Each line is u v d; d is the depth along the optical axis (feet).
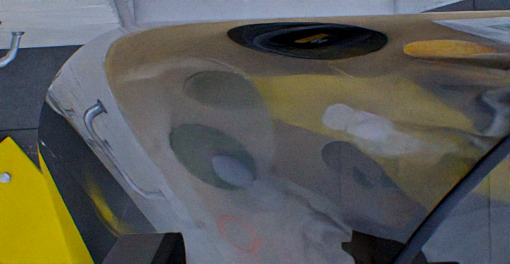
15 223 4.807
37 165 4.847
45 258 4.838
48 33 3.554
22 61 4.804
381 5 4.662
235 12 4.570
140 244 0.301
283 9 4.600
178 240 0.311
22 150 4.832
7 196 4.793
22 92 4.814
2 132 4.813
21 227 4.812
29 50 4.806
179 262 0.311
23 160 4.793
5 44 4.118
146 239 0.307
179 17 4.537
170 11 4.529
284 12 4.601
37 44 4.281
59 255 4.846
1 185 4.786
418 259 0.268
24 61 4.806
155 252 0.291
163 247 0.296
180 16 4.537
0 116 4.807
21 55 4.802
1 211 4.794
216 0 4.555
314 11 4.620
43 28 3.268
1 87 4.799
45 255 4.837
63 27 3.280
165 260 0.281
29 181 4.803
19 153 4.788
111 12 2.774
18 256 4.819
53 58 4.824
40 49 4.812
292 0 4.603
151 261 0.281
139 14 4.511
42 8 2.506
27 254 4.825
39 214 4.820
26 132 4.829
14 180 4.793
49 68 4.824
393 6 4.671
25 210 4.810
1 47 4.346
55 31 3.465
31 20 2.885
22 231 4.814
